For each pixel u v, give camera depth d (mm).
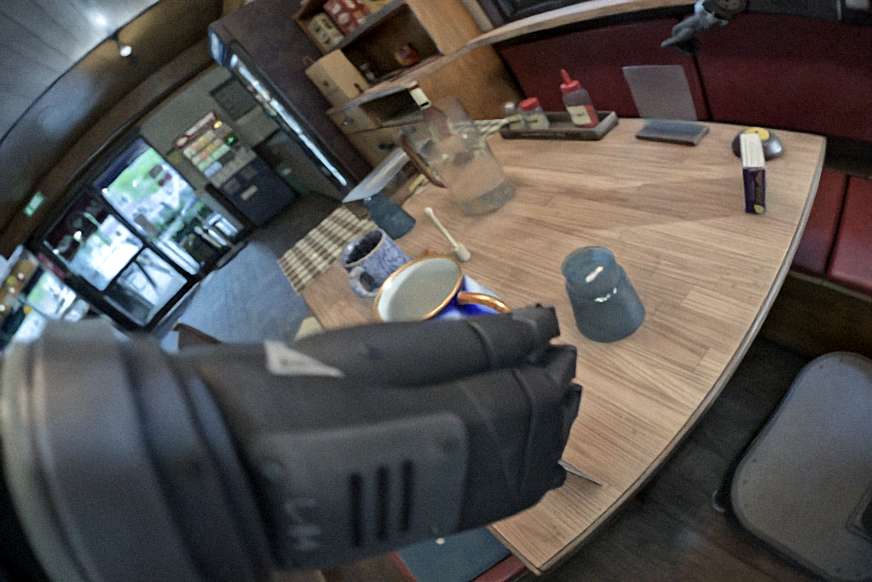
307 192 4226
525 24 863
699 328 306
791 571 366
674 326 323
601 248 445
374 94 1292
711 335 294
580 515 240
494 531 260
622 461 259
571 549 221
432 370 71
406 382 69
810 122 577
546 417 81
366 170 2132
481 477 70
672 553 564
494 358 79
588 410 309
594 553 655
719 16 420
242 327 2513
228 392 51
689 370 284
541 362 102
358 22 1287
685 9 616
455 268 388
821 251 497
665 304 345
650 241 412
